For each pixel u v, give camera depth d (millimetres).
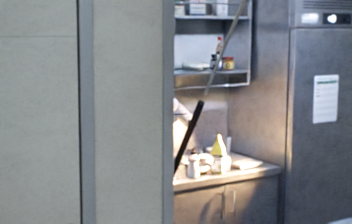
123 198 1413
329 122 3981
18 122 1253
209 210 3621
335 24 3894
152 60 1408
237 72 4000
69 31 1288
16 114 1248
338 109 4012
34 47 1251
